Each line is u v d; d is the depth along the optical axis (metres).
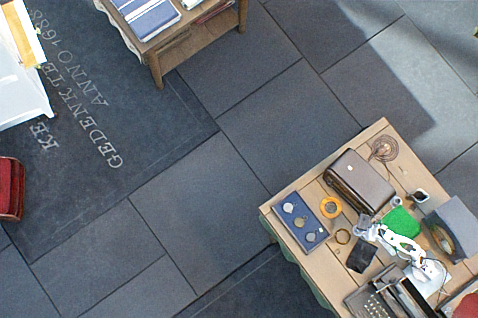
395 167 3.638
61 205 4.374
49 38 4.636
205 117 4.504
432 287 3.477
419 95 4.532
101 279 4.268
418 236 3.554
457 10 4.669
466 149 4.447
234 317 4.211
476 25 4.643
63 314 4.220
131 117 4.506
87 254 4.303
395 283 3.344
